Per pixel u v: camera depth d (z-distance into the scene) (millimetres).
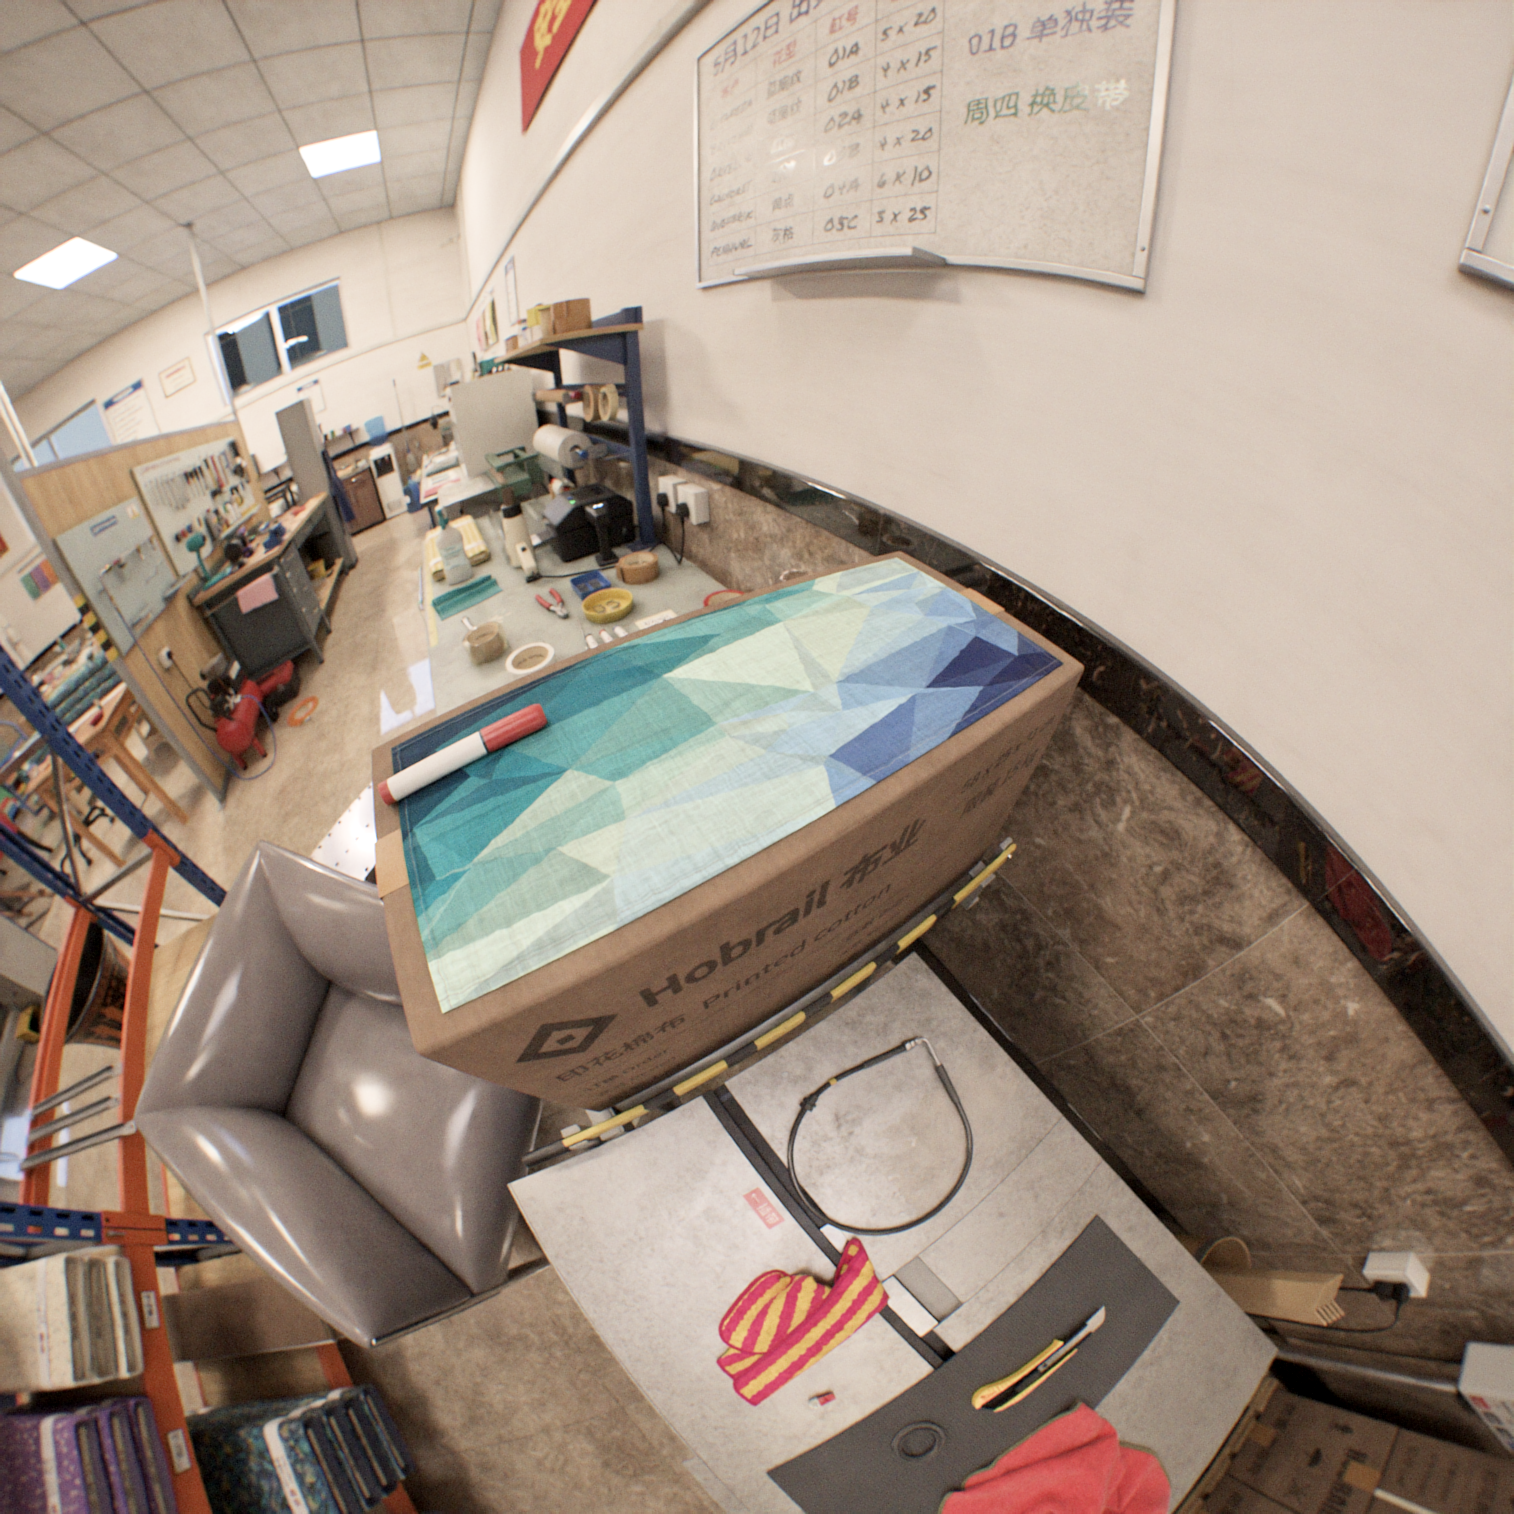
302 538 2278
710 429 1006
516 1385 415
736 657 395
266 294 1893
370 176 1309
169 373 1608
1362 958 234
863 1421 175
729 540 1128
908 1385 204
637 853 273
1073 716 570
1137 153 129
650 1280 306
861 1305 274
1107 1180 340
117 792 564
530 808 292
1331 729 267
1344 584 213
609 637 1016
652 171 606
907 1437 153
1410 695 176
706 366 895
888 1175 393
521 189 1139
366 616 2762
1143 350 280
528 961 225
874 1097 459
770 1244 343
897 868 403
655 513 1416
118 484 766
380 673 2259
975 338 430
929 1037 505
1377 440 127
